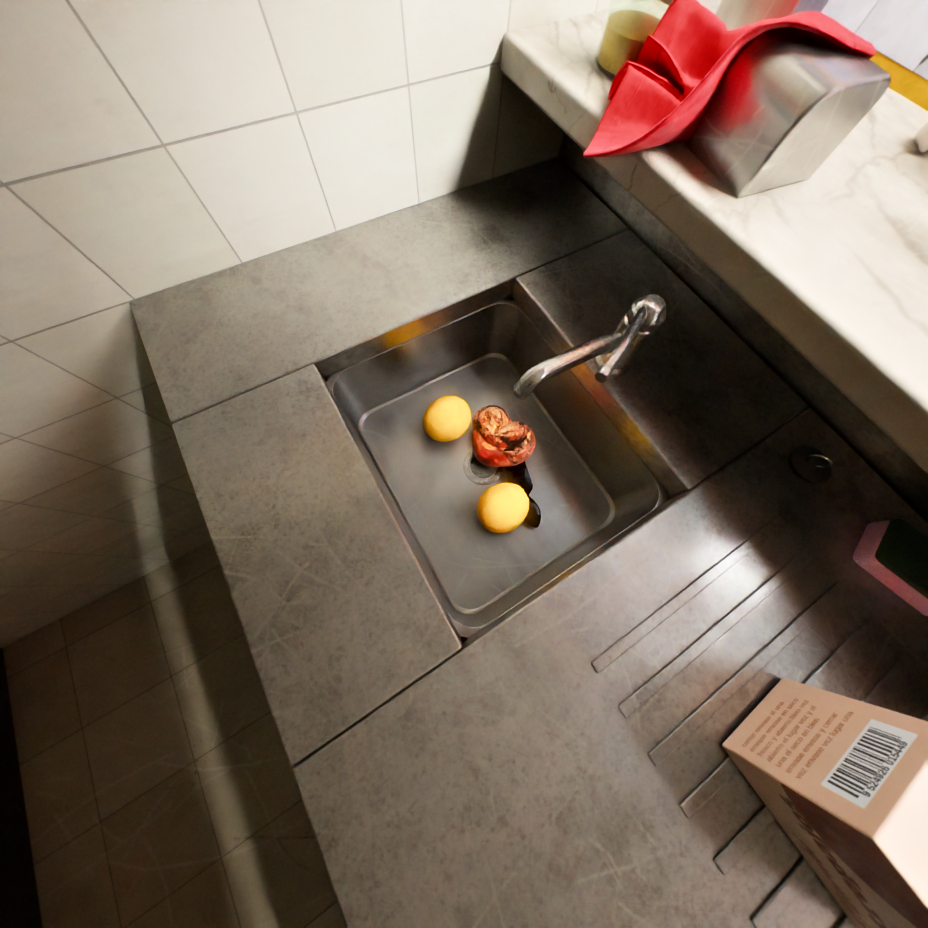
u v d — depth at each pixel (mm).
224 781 986
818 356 319
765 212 347
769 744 303
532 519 560
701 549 402
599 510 594
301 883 921
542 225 581
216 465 404
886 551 381
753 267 330
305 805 302
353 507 396
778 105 299
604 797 316
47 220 374
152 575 1162
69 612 1102
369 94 429
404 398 649
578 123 415
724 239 340
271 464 408
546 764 322
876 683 363
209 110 370
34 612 996
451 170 565
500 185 612
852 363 301
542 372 366
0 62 287
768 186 351
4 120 310
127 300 475
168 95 347
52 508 711
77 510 753
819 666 364
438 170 553
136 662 1073
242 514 386
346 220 542
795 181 362
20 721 1006
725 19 452
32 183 348
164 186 401
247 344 464
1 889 837
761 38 305
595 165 594
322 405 439
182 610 1131
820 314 305
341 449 420
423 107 471
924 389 279
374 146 479
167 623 1116
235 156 411
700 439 454
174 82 342
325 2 351
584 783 318
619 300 532
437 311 508
